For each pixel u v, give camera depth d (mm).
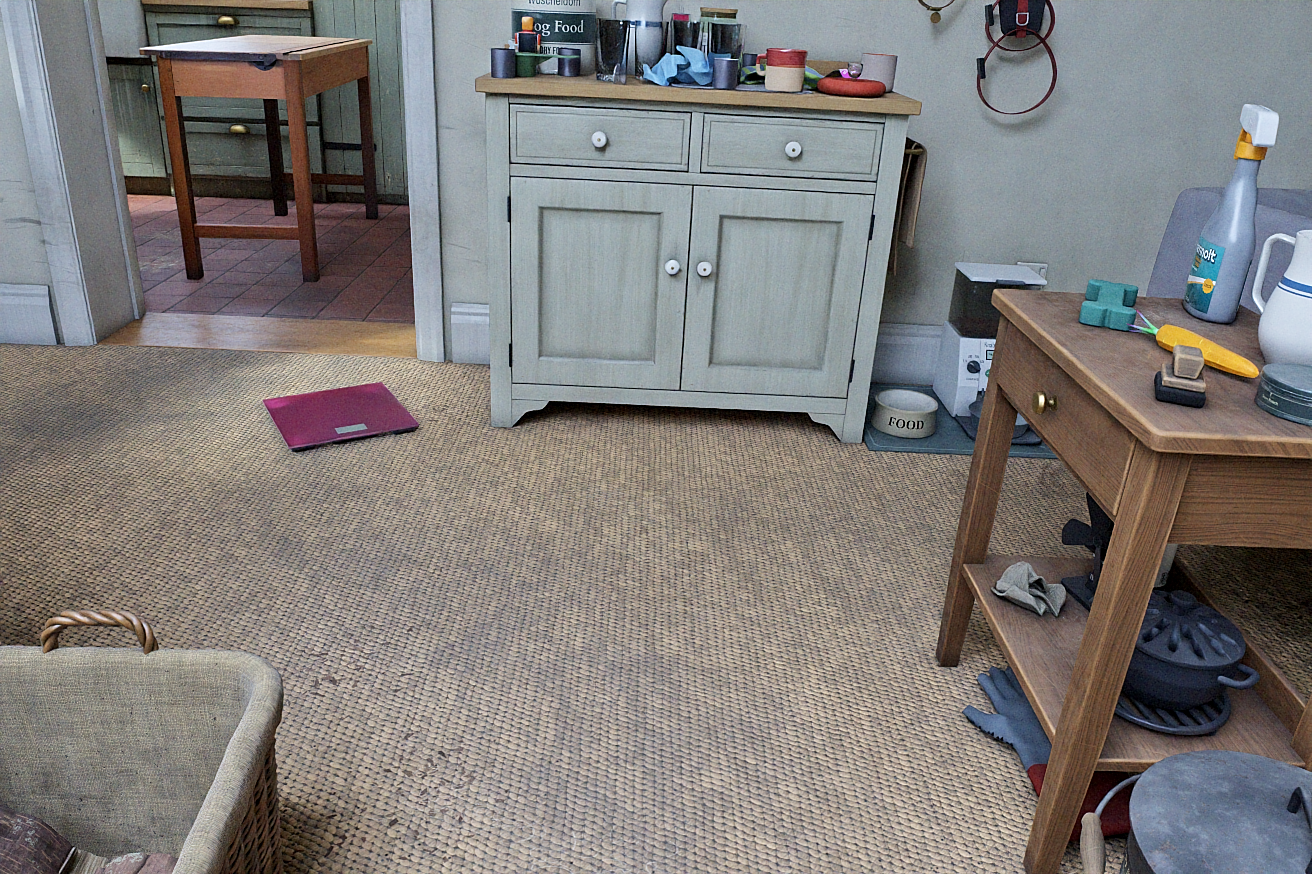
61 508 1890
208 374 2567
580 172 2101
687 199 2123
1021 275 2462
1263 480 957
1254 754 1118
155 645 1032
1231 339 1196
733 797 1292
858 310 2229
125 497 1943
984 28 2394
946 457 2318
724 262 2189
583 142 2074
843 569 1833
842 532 1962
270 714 963
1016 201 2570
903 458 2300
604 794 1285
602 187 2113
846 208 2131
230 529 1853
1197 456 946
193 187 4625
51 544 1769
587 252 2176
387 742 1353
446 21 2388
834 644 1615
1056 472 2271
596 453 2242
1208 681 1108
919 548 1918
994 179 2547
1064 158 2524
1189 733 1127
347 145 4516
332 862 1160
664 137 2069
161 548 1778
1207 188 1656
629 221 2150
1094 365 1076
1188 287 1300
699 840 1222
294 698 1425
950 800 1304
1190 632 1132
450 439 2272
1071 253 2628
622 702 1457
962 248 2623
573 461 2198
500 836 1212
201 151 4515
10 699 1022
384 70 4382
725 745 1383
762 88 2073
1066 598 1409
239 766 889
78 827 1093
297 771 1293
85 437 2184
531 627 1617
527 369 2286
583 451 2249
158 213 4280
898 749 1391
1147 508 960
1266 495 964
